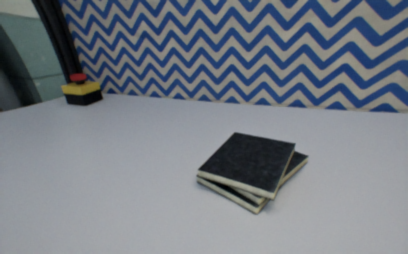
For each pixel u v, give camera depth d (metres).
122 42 0.686
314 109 0.563
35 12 1.094
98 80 0.778
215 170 0.290
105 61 0.736
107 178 0.351
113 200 0.306
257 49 0.560
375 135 0.432
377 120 0.489
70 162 0.398
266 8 0.520
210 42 0.593
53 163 0.399
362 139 0.421
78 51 0.757
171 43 0.632
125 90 0.754
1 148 0.460
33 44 1.086
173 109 0.616
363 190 0.303
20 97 1.169
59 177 0.361
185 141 0.445
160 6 0.603
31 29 1.081
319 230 0.250
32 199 0.322
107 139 0.470
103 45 0.714
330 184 0.315
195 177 0.340
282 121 0.509
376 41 0.482
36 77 1.100
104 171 0.368
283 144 0.342
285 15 0.513
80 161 0.399
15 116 0.613
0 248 0.264
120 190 0.324
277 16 0.519
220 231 0.253
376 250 0.234
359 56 0.498
